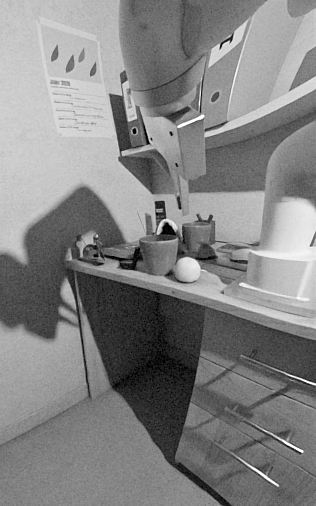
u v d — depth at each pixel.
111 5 0.715
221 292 0.458
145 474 0.773
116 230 1.031
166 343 1.362
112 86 0.810
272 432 0.407
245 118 0.481
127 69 0.201
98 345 1.108
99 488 0.766
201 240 0.733
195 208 0.916
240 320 0.421
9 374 0.963
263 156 0.616
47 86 0.692
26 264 0.869
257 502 0.488
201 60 0.182
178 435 0.888
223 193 0.774
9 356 0.940
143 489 0.719
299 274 0.317
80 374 1.166
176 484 0.699
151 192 1.079
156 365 1.338
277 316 0.331
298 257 0.325
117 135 0.895
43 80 0.679
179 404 1.039
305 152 0.284
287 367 0.353
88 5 0.677
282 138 0.574
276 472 0.425
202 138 0.214
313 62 0.416
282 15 0.476
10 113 0.672
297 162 0.293
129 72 0.201
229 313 0.416
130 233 1.077
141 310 1.199
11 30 0.588
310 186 0.295
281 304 0.338
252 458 0.463
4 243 0.807
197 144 0.220
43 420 1.124
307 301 0.321
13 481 0.853
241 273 0.526
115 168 0.938
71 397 1.172
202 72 0.192
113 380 1.246
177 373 1.234
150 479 0.748
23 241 0.838
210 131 0.552
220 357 0.492
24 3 0.588
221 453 0.545
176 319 1.175
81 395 1.205
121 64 0.798
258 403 0.421
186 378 1.180
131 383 1.255
